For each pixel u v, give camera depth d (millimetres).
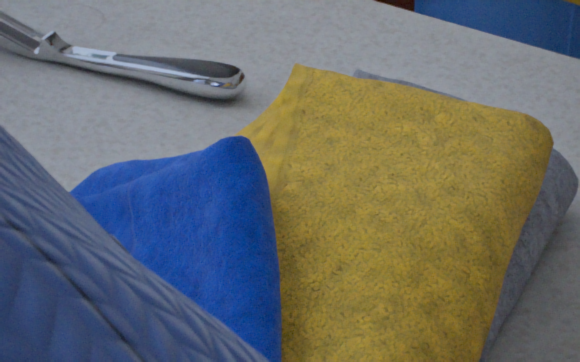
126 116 719
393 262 519
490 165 557
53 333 213
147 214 556
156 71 741
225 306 511
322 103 595
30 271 217
